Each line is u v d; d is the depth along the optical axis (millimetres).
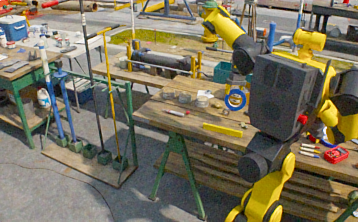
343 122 1036
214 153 2291
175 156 2265
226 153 2288
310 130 1514
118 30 5991
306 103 1000
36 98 3168
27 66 2589
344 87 926
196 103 1930
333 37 5328
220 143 1622
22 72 2490
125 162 2510
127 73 2898
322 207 1748
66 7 8692
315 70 954
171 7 9089
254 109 1099
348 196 1721
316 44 1029
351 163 1396
